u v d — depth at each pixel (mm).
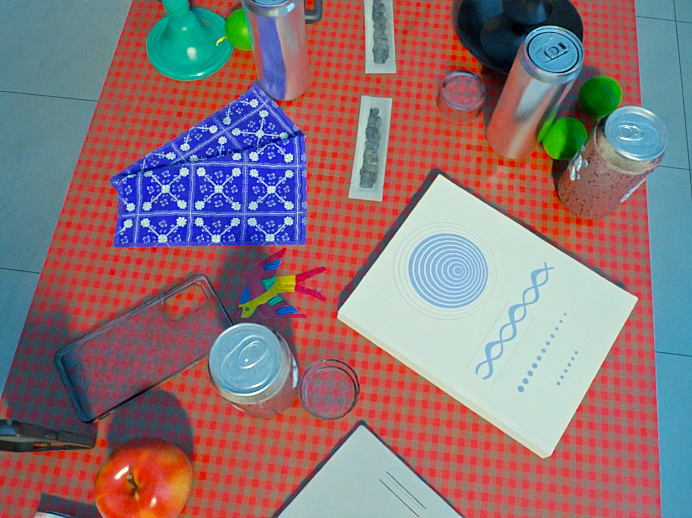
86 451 529
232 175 618
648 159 496
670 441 1526
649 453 530
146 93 664
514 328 551
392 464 520
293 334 568
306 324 571
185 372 554
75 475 522
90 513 511
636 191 623
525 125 569
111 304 577
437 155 637
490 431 537
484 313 555
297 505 507
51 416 540
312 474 523
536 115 552
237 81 669
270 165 627
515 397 529
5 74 1922
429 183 625
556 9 690
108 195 619
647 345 565
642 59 1953
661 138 509
